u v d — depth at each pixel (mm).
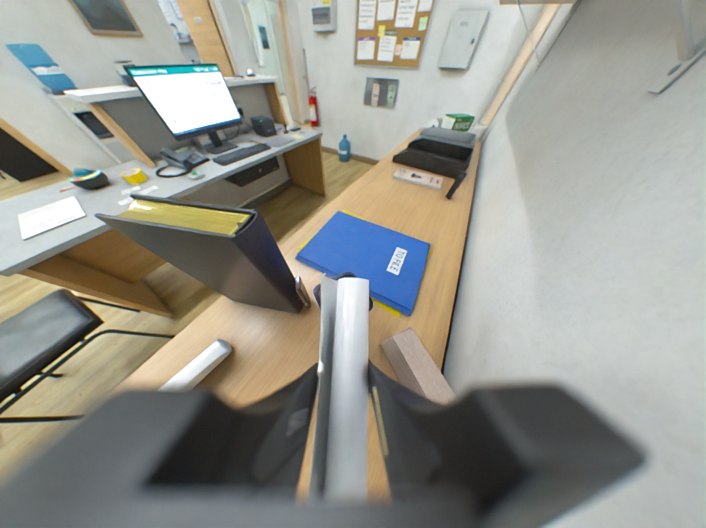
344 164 2832
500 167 511
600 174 178
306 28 2037
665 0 191
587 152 210
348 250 409
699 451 66
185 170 1018
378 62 1913
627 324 107
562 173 237
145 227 138
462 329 291
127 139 911
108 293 826
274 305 290
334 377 114
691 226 99
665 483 69
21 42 1342
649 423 81
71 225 680
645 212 125
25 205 761
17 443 734
